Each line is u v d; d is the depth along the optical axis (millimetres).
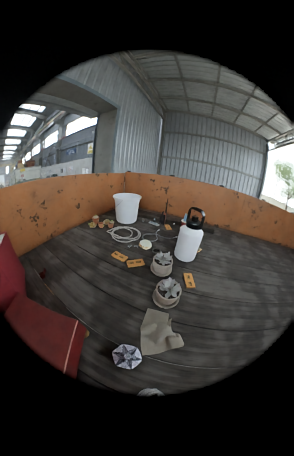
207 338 284
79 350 174
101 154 2251
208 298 479
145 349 257
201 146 3888
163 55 724
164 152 4548
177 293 438
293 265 594
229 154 3555
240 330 276
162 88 2188
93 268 603
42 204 639
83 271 565
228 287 532
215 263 739
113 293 480
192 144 3991
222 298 468
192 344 270
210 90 1646
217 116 2961
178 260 758
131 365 170
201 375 135
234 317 349
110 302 433
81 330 231
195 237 665
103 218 1258
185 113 3500
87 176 1000
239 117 2322
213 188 1241
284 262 670
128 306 430
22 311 157
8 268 228
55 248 677
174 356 229
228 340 250
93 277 544
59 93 723
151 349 258
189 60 744
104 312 380
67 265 573
